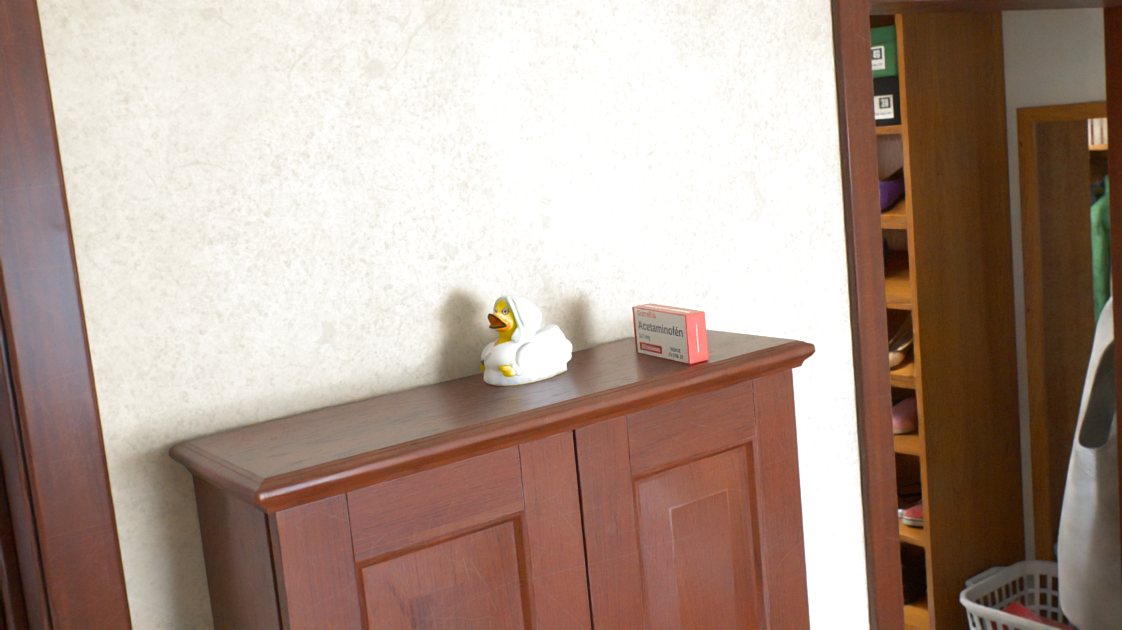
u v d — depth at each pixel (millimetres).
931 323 2881
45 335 966
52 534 978
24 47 945
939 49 2841
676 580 1155
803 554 1260
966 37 2900
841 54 1515
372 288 1154
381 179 1153
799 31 1485
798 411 1522
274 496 884
